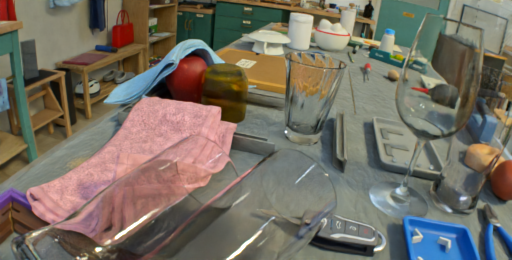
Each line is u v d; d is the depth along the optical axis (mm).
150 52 3647
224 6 3660
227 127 444
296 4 3654
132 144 399
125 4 2908
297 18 1065
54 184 285
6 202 265
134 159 278
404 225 317
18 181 320
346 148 447
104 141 428
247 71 755
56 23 2167
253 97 599
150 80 503
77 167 331
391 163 432
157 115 444
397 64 1089
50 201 264
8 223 251
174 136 423
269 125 536
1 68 1745
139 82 556
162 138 419
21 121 1512
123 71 2997
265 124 537
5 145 1517
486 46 3690
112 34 2693
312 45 1178
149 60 3447
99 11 2400
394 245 310
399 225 339
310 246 301
